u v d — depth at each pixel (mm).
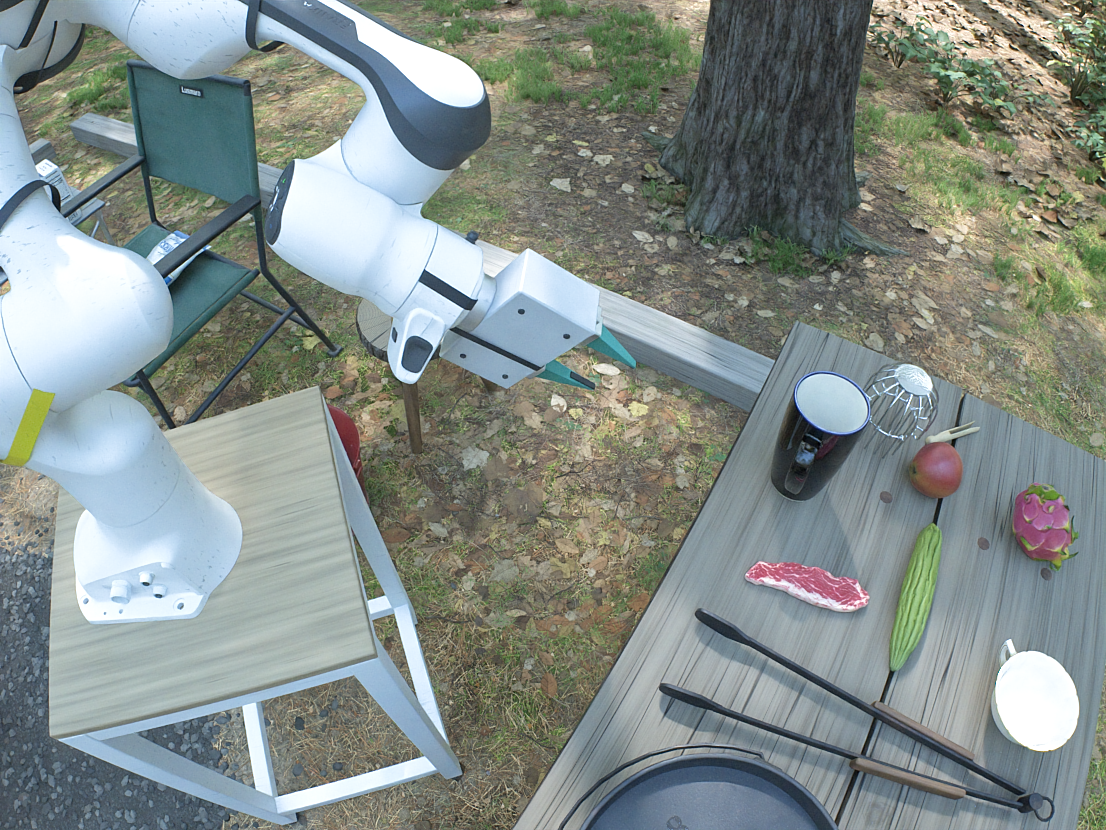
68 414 537
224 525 724
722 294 2151
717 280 2194
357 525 1111
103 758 679
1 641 1436
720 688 650
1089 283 2215
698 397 1890
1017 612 674
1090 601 671
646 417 1848
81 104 3449
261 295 2212
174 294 1648
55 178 1731
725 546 751
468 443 1809
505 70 3170
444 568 1585
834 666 656
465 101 495
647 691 652
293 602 704
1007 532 739
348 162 546
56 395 469
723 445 1787
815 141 2040
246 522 767
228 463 820
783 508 778
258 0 454
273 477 806
